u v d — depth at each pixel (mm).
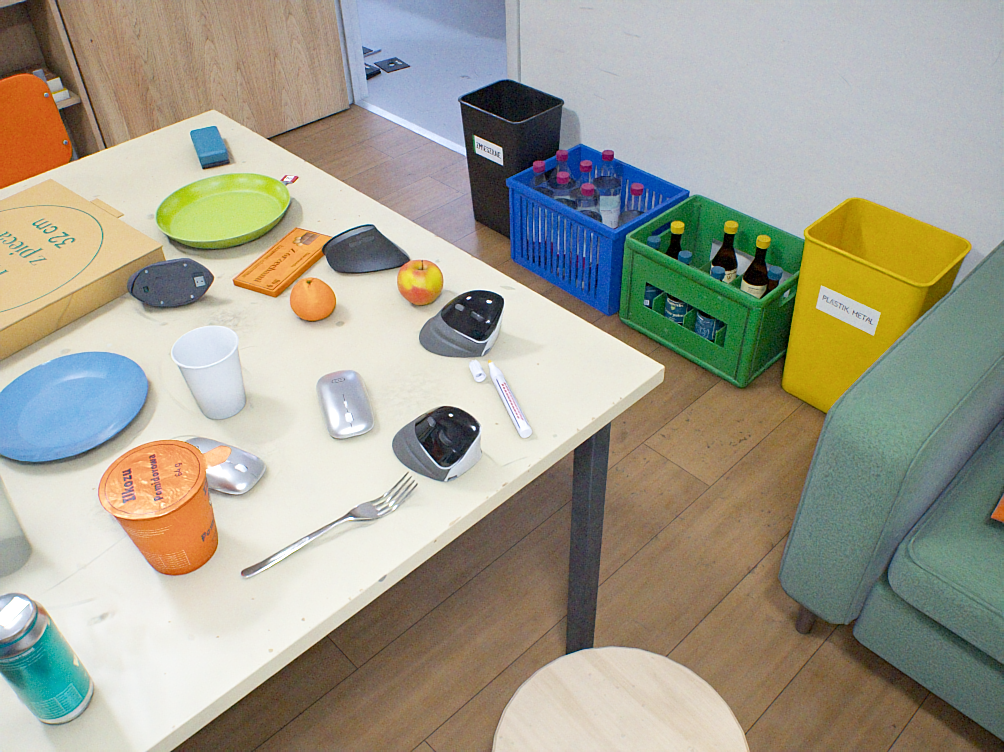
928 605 1228
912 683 1517
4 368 1091
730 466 1922
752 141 2107
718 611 1644
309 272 1230
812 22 1844
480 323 1054
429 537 870
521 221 2491
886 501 1216
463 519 891
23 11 2597
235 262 1256
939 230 1818
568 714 1018
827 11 1807
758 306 1934
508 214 2577
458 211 2777
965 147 1732
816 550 1363
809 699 1503
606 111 2412
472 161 2572
